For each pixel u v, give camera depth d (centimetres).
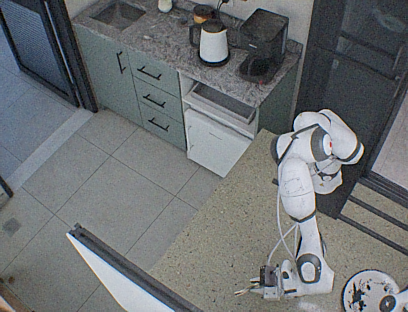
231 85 215.2
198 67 224.0
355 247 173.5
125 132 316.1
